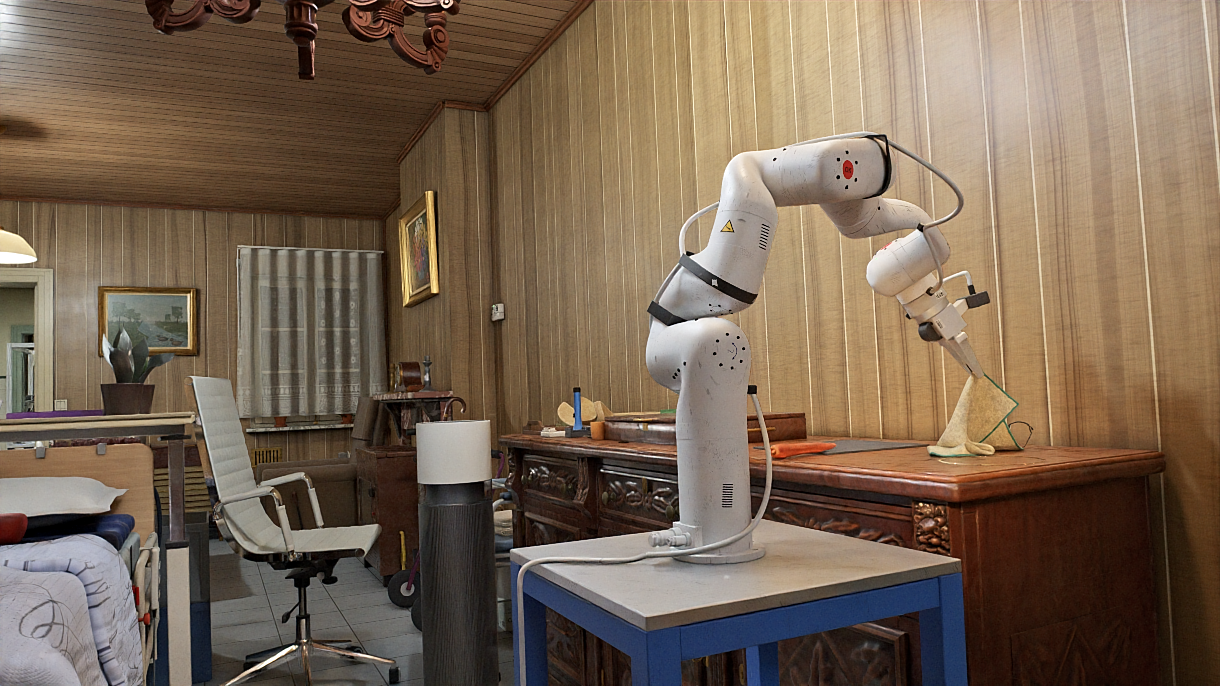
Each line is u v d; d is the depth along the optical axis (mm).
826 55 2134
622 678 2169
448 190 4565
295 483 5333
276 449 6873
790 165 1130
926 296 1448
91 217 6380
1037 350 1597
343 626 3758
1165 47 1370
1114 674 1310
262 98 4417
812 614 888
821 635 1471
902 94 1902
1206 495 1321
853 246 2054
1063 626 1261
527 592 1114
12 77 3971
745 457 1063
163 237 6602
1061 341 1551
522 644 1053
